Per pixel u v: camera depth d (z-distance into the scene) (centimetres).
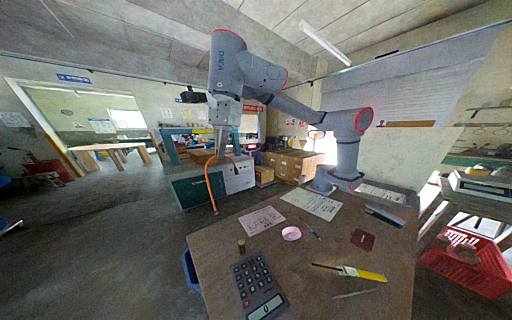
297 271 38.0
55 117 480.7
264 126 529.8
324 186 81.2
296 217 60.8
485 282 75.5
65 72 219.9
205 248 45.4
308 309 30.1
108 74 247.8
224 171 163.2
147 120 304.3
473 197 77.0
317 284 34.8
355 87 276.7
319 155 210.3
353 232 50.6
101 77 244.1
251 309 29.1
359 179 66.6
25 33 190.0
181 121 346.7
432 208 111.1
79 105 503.9
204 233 51.9
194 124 356.5
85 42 221.8
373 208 60.2
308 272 37.7
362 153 97.1
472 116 186.7
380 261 40.7
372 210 61.4
